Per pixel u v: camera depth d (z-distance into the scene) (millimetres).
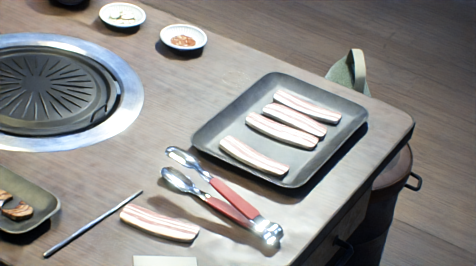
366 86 2429
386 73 3671
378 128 2070
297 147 1977
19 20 2226
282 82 2139
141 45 2205
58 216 1748
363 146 2015
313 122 2033
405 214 3061
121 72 2110
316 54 3712
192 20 3793
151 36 2238
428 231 3012
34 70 2070
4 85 2018
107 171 1859
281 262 1727
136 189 1830
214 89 2107
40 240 1696
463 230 3034
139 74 2117
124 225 1752
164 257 1699
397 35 3895
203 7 3878
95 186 1822
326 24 3892
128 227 1749
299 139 1983
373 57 3746
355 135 2041
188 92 2087
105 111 1998
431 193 3156
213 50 2224
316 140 1989
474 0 4205
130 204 1783
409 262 2896
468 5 4163
